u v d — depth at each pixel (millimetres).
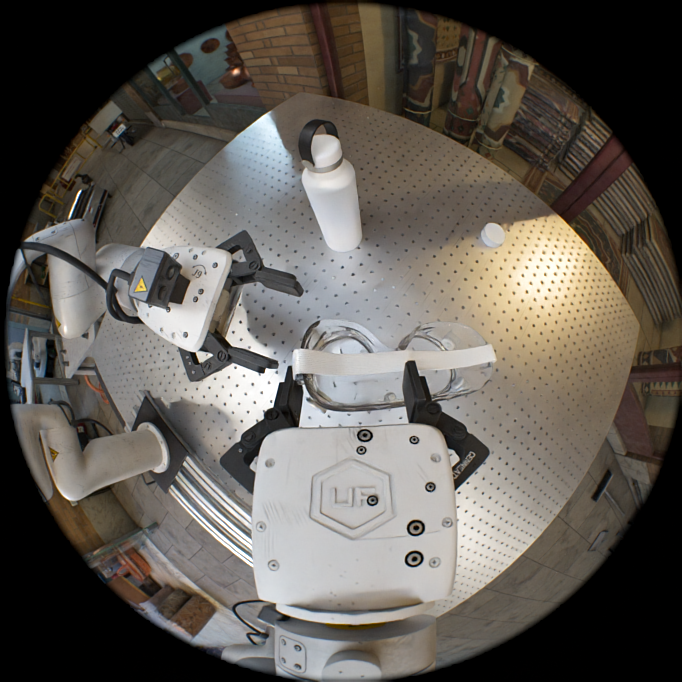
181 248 210
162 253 150
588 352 396
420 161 485
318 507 96
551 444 389
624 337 376
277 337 476
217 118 1336
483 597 1007
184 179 1663
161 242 547
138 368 515
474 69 521
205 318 204
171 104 1277
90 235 151
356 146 508
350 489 103
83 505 953
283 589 65
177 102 1243
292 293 232
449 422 149
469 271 449
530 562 1003
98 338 554
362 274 471
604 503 940
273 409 161
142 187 1774
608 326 390
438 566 70
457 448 141
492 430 413
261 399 468
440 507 92
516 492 388
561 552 951
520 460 397
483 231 437
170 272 169
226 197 533
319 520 92
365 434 126
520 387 414
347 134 516
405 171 486
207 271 206
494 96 591
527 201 447
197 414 481
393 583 66
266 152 538
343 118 527
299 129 537
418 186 478
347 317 465
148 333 519
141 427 448
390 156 495
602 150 208
